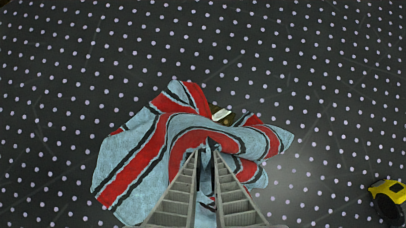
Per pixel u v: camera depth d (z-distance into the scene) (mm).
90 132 357
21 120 353
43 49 372
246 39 395
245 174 236
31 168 343
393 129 388
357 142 380
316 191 364
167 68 380
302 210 359
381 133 385
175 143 228
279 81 388
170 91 329
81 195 343
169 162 248
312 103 385
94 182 329
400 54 411
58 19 382
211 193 205
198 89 368
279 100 383
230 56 389
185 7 397
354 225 360
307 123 380
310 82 391
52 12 383
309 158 372
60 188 342
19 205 334
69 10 385
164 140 321
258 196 358
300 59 396
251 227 86
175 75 379
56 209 337
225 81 382
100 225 338
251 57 391
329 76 394
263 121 376
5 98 356
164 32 388
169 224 102
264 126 289
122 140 324
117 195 333
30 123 353
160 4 396
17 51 369
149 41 385
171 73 379
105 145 327
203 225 319
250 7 405
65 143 353
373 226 361
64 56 373
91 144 355
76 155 351
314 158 372
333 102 388
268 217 354
